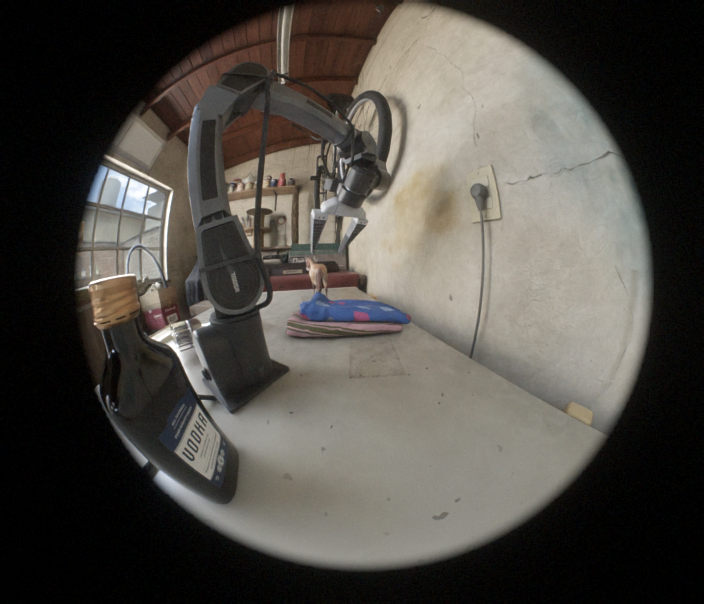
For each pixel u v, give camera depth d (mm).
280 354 218
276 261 1357
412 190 497
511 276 222
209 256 96
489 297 273
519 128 111
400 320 310
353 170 290
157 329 607
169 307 741
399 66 301
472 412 102
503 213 219
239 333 129
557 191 102
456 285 365
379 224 801
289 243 2149
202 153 73
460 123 232
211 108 51
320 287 468
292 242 1959
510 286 225
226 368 113
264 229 1821
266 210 1766
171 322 733
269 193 1871
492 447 57
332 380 171
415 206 496
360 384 165
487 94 119
